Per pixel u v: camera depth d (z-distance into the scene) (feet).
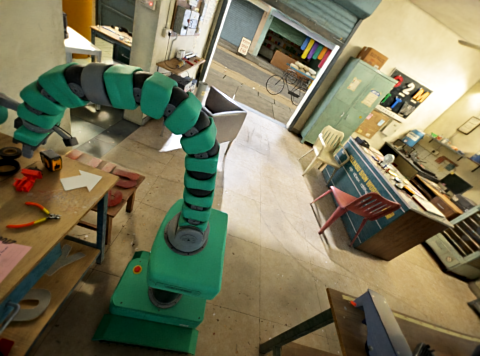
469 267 9.426
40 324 2.867
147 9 6.164
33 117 1.594
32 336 2.751
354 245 8.381
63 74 1.368
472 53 12.618
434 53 12.793
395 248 8.135
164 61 7.920
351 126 14.262
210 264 2.531
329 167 12.295
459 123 13.486
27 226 2.087
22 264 1.855
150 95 1.412
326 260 7.143
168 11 6.672
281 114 19.257
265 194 8.563
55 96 1.438
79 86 1.387
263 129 14.199
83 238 4.452
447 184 12.178
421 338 3.076
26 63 3.077
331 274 6.747
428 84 13.803
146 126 8.599
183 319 3.496
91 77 1.351
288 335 3.660
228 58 30.640
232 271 5.354
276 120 17.134
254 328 4.551
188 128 1.578
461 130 13.153
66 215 2.319
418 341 3.010
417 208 6.985
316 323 3.189
